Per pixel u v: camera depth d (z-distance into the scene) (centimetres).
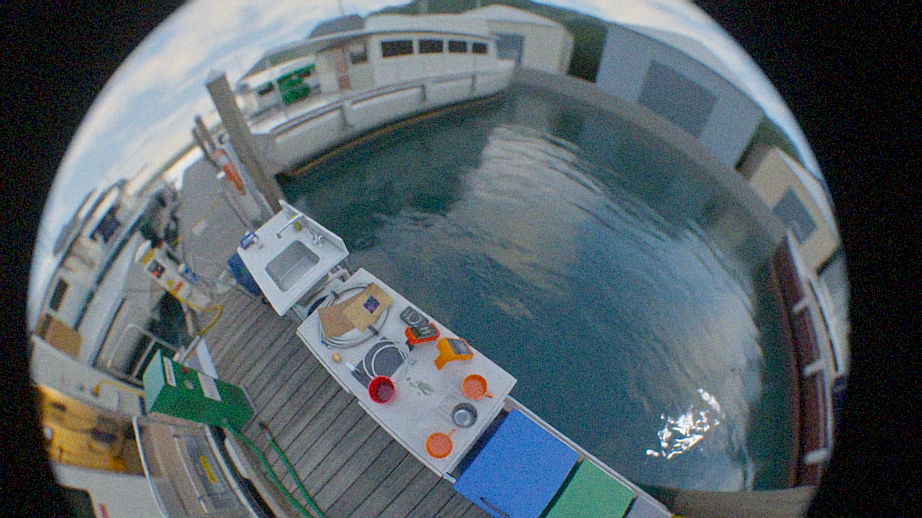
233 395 147.6
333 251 118.9
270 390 172.3
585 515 73.7
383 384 93.2
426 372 96.5
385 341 102.8
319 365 182.9
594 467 83.8
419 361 98.7
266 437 150.0
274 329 199.0
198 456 121.0
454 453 81.9
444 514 131.3
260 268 118.3
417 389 93.5
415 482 142.3
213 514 86.5
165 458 128.8
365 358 99.6
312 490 137.1
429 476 144.1
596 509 74.2
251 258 123.5
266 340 194.0
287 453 149.1
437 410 89.5
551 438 92.3
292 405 166.9
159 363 81.1
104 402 79.2
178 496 111.9
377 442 155.4
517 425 96.1
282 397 169.8
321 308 107.7
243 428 153.9
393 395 83.4
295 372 179.7
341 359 99.9
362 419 162.8
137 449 123.3
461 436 84.7
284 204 111.7
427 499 136.6
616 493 76.0
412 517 130.6
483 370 96.0
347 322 107.9
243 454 134.6
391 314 109.0
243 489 133.4
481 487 85.0
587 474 82.8
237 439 142.1
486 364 97.1
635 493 112.0
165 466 124.3
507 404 152.4
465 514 130.7
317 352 101.7
